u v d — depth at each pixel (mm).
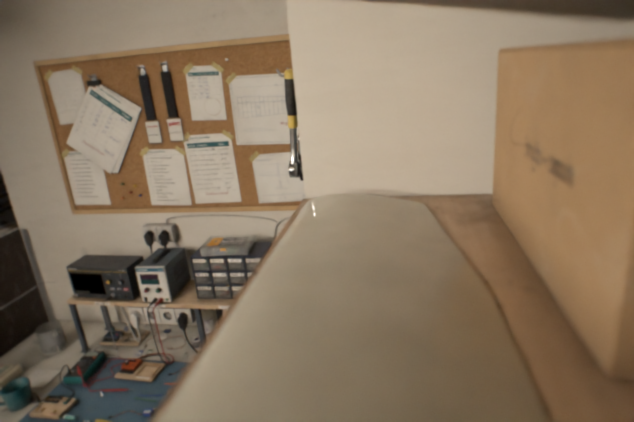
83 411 1578
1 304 1956
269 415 226
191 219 1924
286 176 1768
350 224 491
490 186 636
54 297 2211
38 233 2098
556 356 287
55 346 1931
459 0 567
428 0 573
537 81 382
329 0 594
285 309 326
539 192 386
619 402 247
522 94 429
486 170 630
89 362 1793
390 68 608
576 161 304
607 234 260
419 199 628
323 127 651
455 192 648
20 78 1850
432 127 624
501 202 528
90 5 1697
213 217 1902
